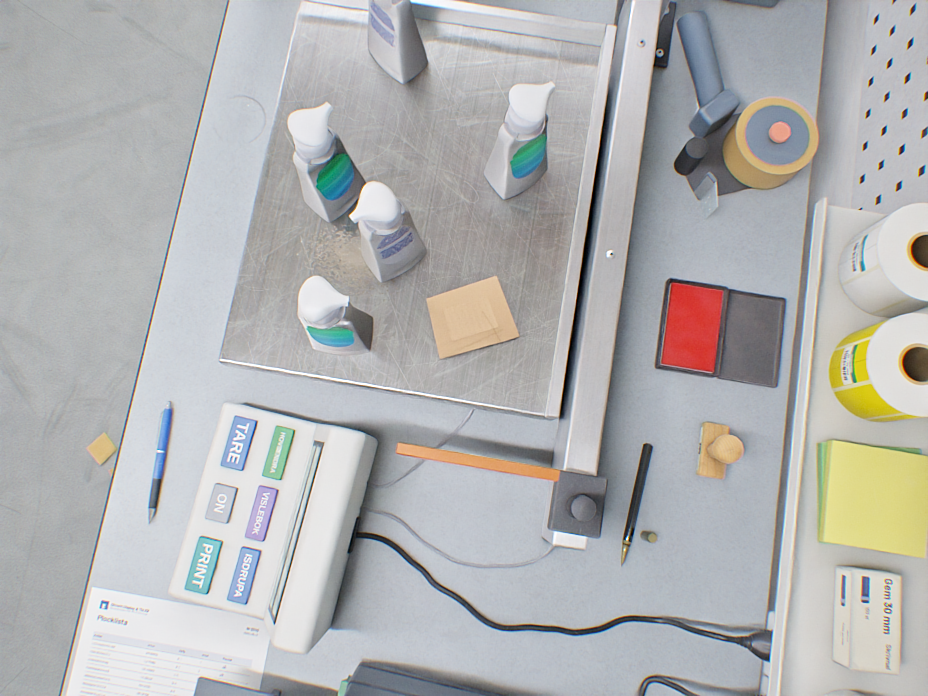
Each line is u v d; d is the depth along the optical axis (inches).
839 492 23.00
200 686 31.74
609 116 35.92
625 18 36.11
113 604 34.60
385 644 34.33
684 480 35.53
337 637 34.38
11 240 74.28
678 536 35.11
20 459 70.78
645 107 33.99
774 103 36.42
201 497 34.02
